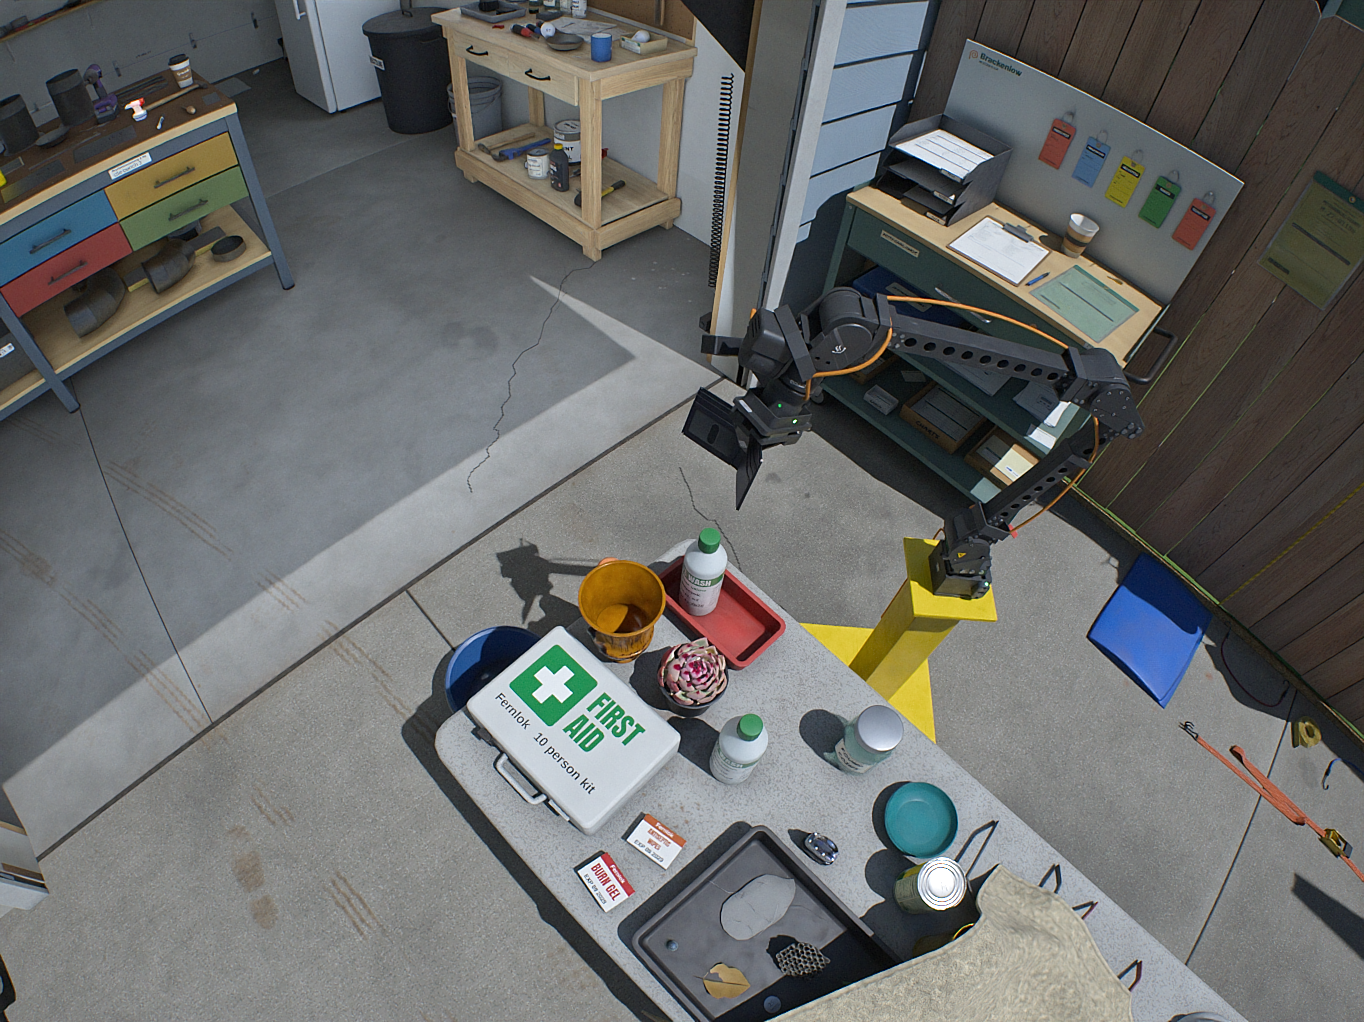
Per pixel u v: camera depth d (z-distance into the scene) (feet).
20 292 6.079
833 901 2.991
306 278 9.259
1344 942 4.949
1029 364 2.749
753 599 3.877
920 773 3.531
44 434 7.292
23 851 4.464
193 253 8.089
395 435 7.662
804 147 5.848
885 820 3.291
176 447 7.332
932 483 7.891
